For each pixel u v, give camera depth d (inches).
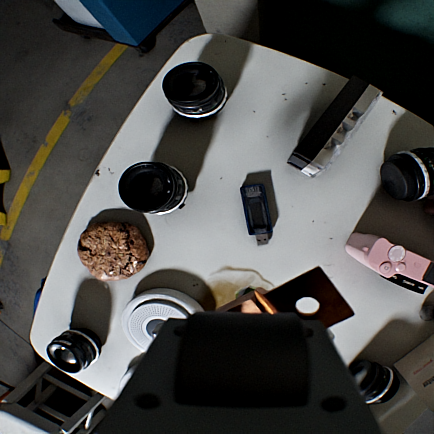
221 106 11.30
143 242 12.66
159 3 30.64
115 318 13.61
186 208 12.77
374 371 10.80
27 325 46.97
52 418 49.44
